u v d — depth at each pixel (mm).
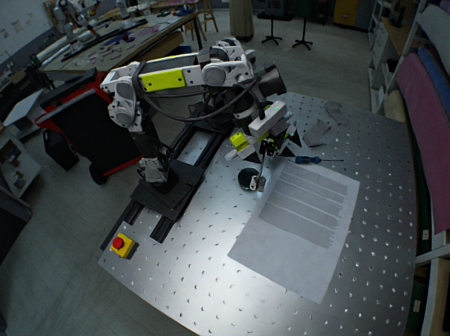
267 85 383
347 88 2341
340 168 749
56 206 1850
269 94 401
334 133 857
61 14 1755
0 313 1122
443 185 595
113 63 1604
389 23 1682
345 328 432
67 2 1724
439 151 631
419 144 806
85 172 2079
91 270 1418
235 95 398
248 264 598
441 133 650
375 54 2068
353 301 473
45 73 2276
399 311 414
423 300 535
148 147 530
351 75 2511
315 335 439
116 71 402
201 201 753
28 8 2983
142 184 765
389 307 431
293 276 555
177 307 541
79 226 1679
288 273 563
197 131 974
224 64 336
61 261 1476
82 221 1708
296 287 534
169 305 556
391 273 490
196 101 2521
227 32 3902
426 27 767
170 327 1136
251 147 482
